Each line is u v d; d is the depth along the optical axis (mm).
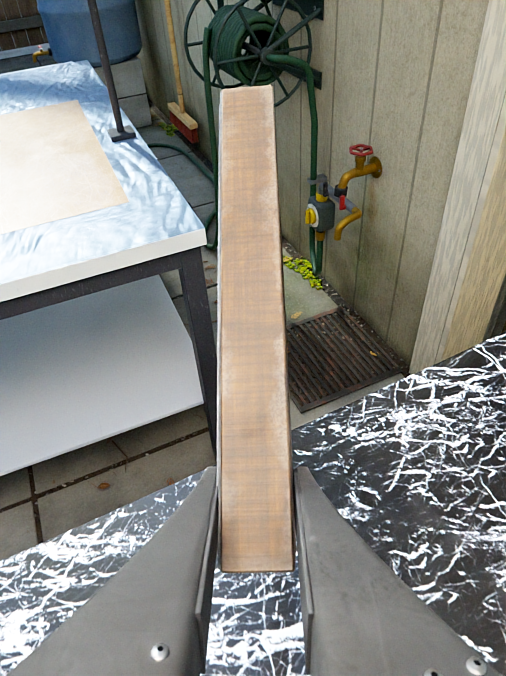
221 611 370
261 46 1425
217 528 151
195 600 115
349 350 1660
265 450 157
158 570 122
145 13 3049
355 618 107
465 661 97
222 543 148
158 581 119
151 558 126
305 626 117
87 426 1208
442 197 1217
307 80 1467
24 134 1277
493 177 1038
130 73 3043
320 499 149
